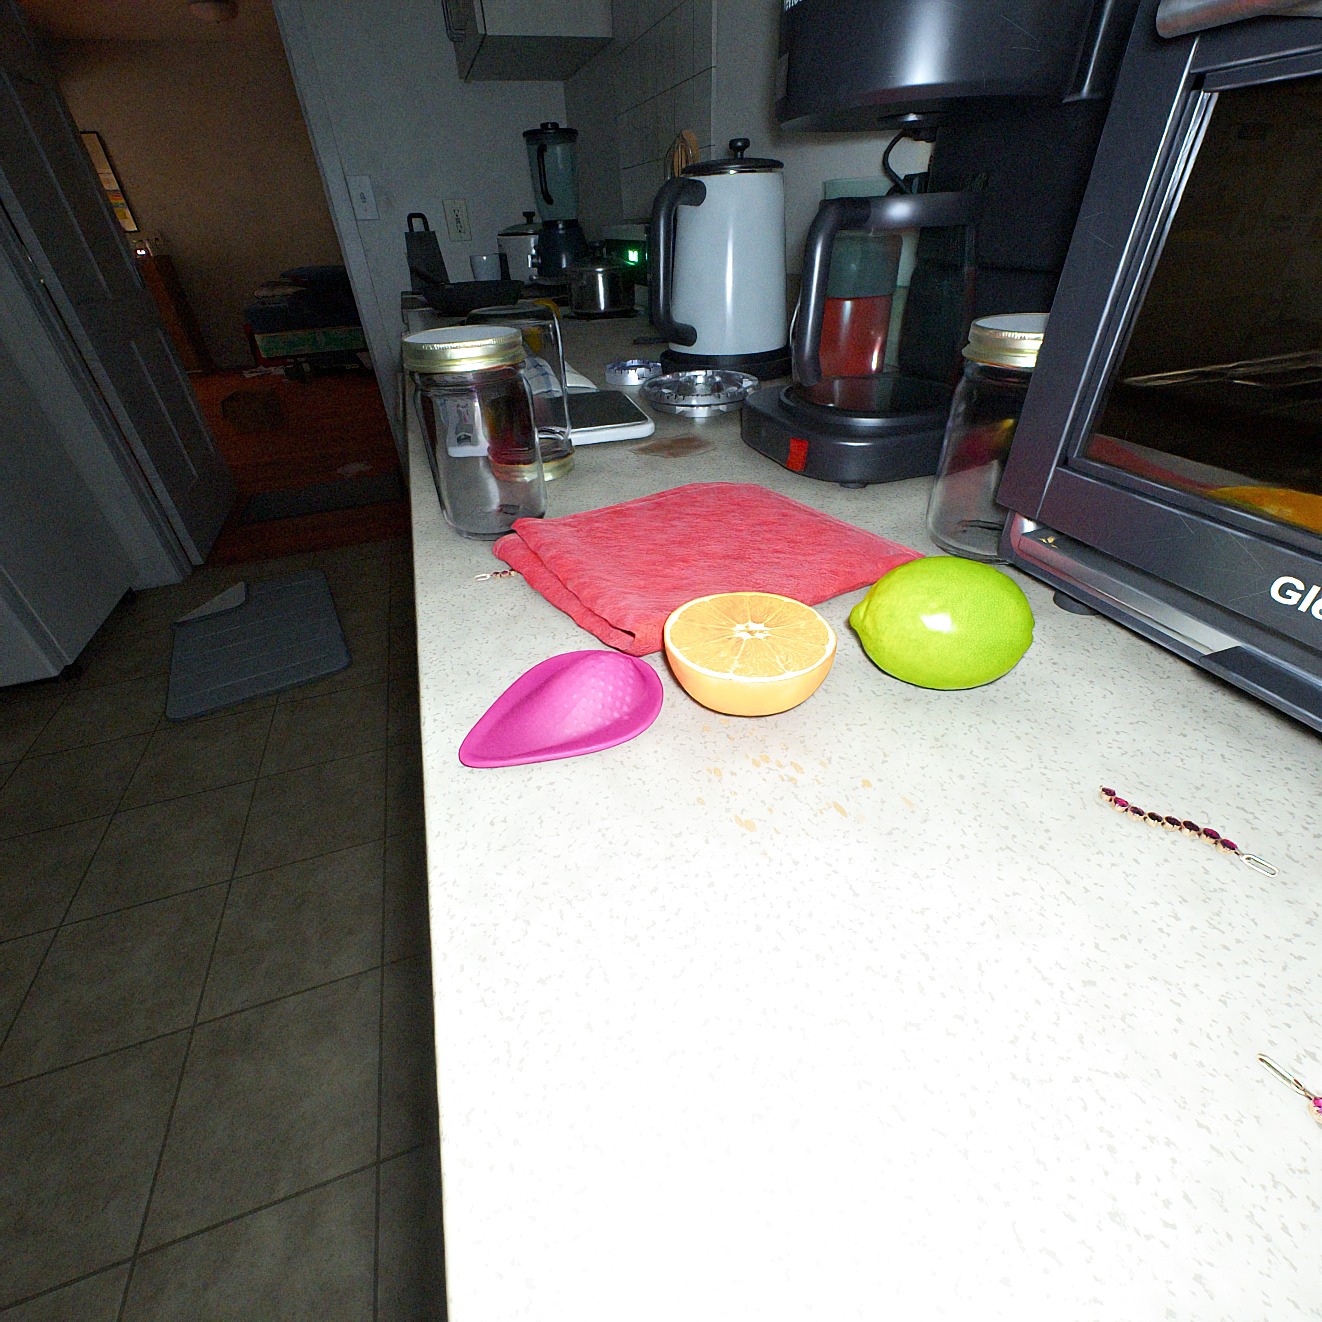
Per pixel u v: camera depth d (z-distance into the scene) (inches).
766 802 8.90
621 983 6.88
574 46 61.65
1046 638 11.89
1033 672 11.06
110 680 74.85
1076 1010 6.45
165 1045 40.62
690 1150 5.63
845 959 6.99
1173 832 8.19
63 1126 37.12
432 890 8.01
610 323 49.93
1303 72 7.01
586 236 83.68
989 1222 5.15
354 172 76.85
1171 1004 6.46
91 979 44.48
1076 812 8.52
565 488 19.66
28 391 76.40
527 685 11.11
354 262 81.17
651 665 11.73
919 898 7.57
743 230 27.48
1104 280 9.35
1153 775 9.00
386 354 87.80
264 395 165.52
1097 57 14.61
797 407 19.57
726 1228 5.19
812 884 7.79
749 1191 5.38
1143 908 7.34
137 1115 37.43
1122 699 10.37
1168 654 11.32
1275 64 7.21
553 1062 6.27
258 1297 30.79
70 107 201.17
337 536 107.35
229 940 46.49
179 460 102.05
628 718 10.28
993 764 9.31
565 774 9.51
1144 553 9.68
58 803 58.68
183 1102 37.89
